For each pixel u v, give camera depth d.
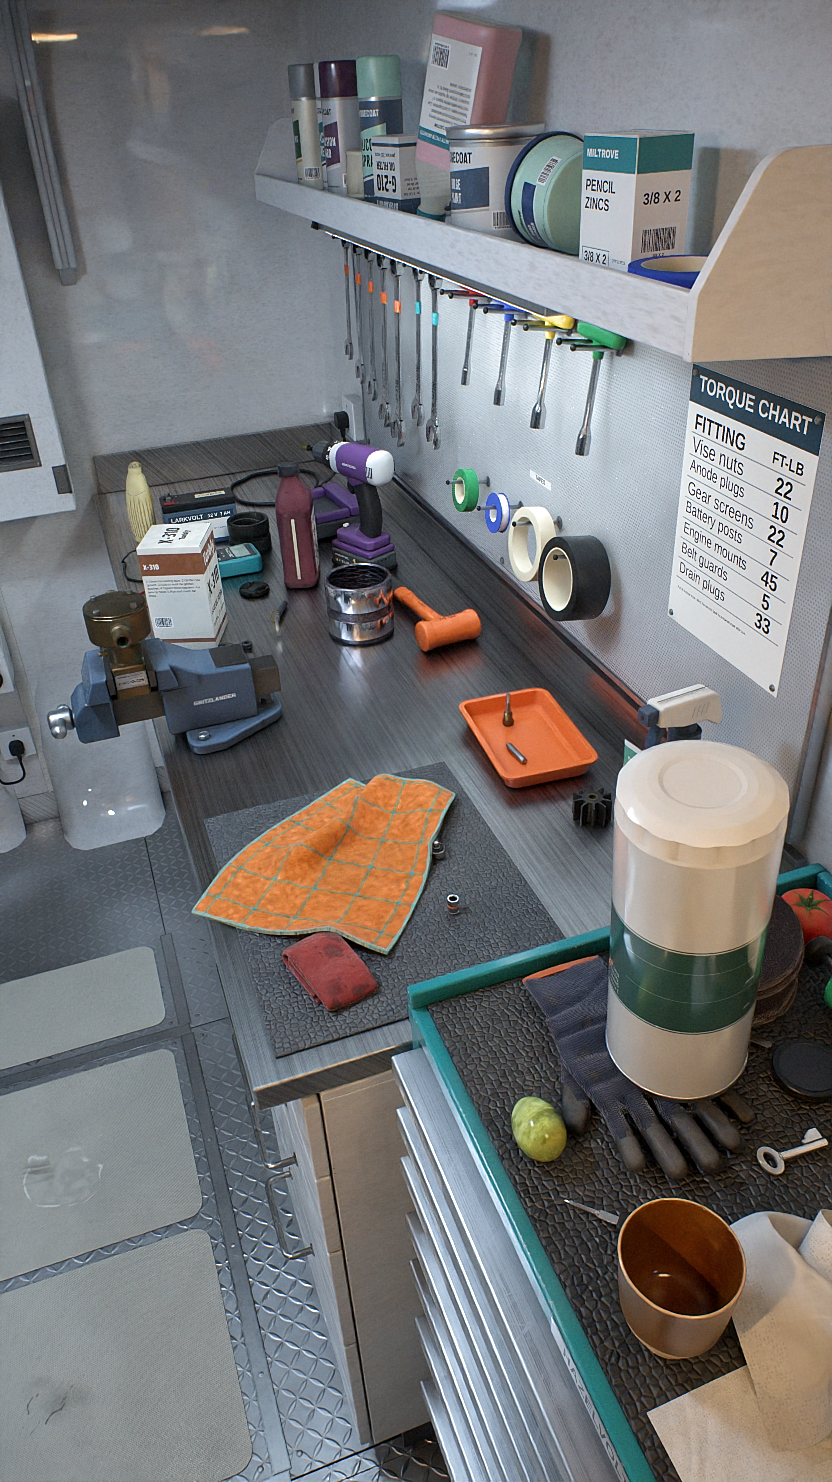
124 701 1.449
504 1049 0.895
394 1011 1.044
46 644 2.601
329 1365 1.609
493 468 1.650
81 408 2.339
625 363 1.170
